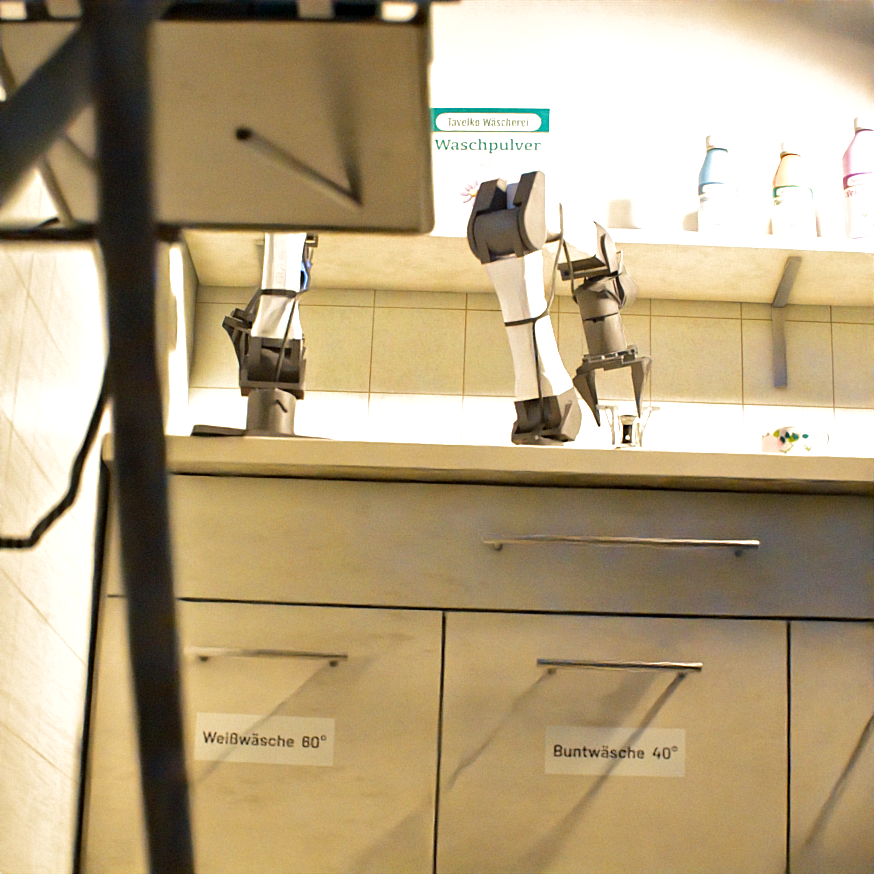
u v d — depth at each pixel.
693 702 2.385
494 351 3.185
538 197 2.656
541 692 2.393
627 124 3.324
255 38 1.406
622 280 2.923
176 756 0.978
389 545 2.456
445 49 3.377
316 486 2.482
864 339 3.184
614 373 3.170
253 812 2.350
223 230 1.720
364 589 2.438
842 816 2.336
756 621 2.417
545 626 2.419
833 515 2.459
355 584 2.440
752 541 2.406
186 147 1.577
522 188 2.654
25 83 0.914
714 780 2.354
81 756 2.383
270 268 2.571
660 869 2.320
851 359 3.173
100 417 1.618
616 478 2.448
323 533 2.462
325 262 3.118
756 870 2.317
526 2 3.406
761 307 3.204
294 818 2.347
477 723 2.382
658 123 3.324
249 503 2.476
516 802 2.349
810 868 2.316
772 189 3.117
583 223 2.816
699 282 3.134
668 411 3.148
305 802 2.353
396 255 3.082
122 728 2.385
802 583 2.431
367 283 3.193
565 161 3.303
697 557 2.445
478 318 3.204
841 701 2.382
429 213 1.673
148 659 0.946
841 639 2.407
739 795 2.347
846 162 3.138
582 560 2.446
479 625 2.421
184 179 1.633
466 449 2.453
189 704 2.394
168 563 0.927
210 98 1.496
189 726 2.385
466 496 2.475
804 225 3.077
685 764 2.361
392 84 1.467
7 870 2.000
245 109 1.512
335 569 2.447
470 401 3.158
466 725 2.381
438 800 2.371
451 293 3.219
